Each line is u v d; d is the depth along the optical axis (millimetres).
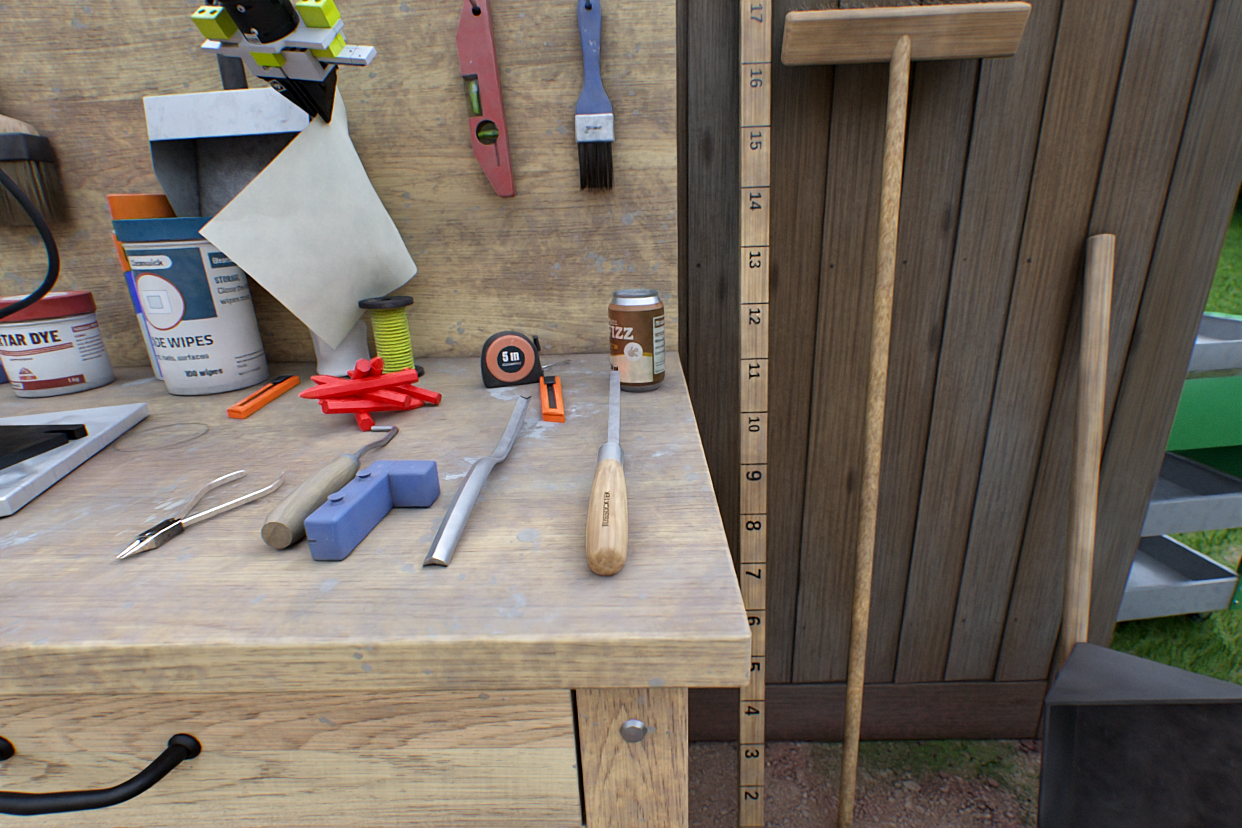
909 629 1157
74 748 391
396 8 756
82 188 835
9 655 312
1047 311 955
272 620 323
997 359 984
